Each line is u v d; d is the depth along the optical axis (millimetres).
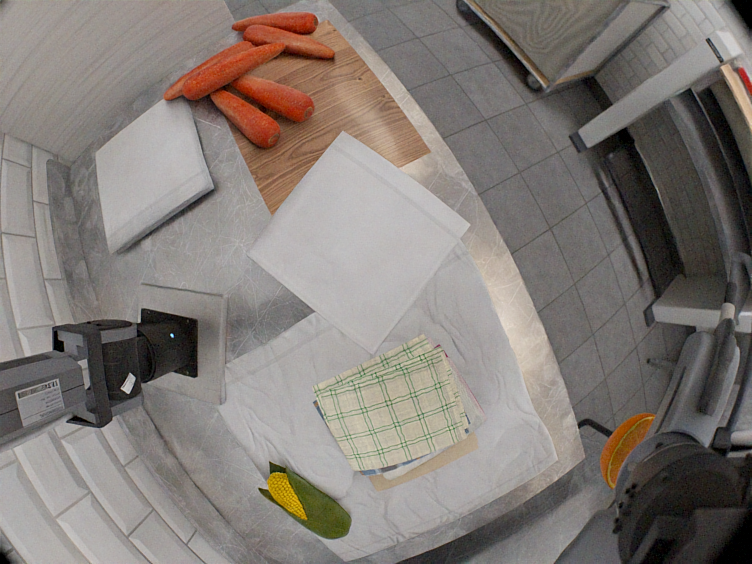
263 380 361
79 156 375
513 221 1242
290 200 363
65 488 159
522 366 359
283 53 372
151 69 364
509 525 353
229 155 369
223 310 351
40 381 115
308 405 360
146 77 372
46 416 113
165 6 264
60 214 329
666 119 851
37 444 157
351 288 360
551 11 763
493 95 1257
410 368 338
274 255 361
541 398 357
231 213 367
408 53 1267
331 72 370
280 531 356
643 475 67
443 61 1264
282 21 339
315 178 363
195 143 356
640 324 1220
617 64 947
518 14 933
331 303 360
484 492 353
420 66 1264
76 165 374
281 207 363
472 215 364
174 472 335
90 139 393
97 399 169
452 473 355
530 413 356
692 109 569
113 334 204
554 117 1252
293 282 361
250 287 365
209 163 369
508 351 358
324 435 359
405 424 330
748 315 499
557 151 1247
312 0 375
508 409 357
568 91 1255
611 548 78
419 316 361
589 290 1230
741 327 546
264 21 343
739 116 334
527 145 1249
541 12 813
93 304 354
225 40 375
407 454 323
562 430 355
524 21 938
